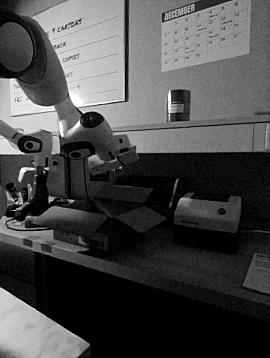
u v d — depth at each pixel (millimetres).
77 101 1486
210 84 1093
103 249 645
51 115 1628
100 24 1356
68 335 542
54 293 829
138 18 1248
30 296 840
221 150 805
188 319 1237
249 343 1095
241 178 1058
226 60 1052
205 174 1136
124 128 986
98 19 1360
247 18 998
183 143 869
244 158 1046
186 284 495
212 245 672
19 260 857
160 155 1245
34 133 1076
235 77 1039
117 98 1337
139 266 568
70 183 1554
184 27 1131
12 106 1815
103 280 1179
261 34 978
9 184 1081
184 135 865
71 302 973
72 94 1502
